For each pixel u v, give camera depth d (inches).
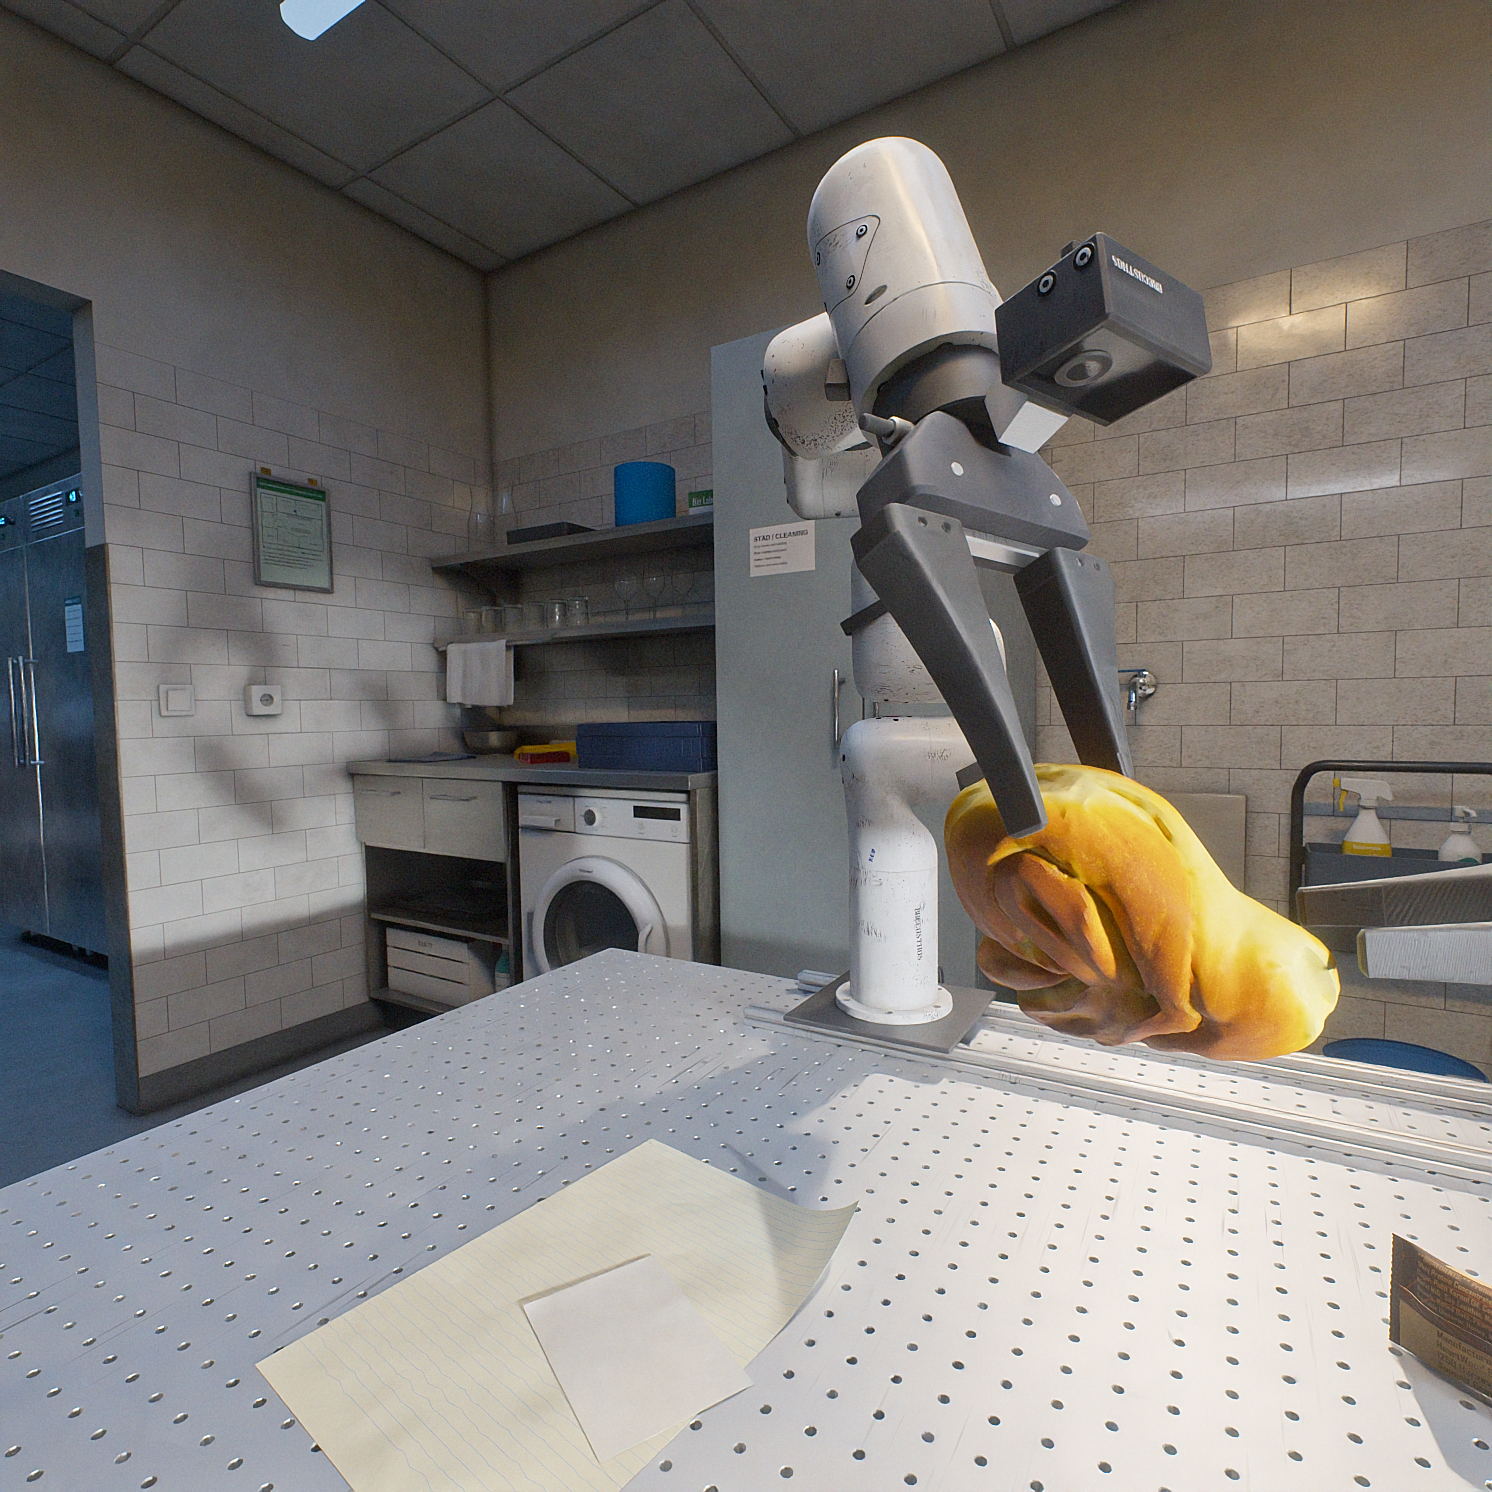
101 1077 95.14
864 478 31.19
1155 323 11.30
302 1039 100.26
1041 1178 24.08
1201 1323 18.38
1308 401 70.73
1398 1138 24.49
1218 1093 29.14
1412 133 66.18
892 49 81.21
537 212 106.93
